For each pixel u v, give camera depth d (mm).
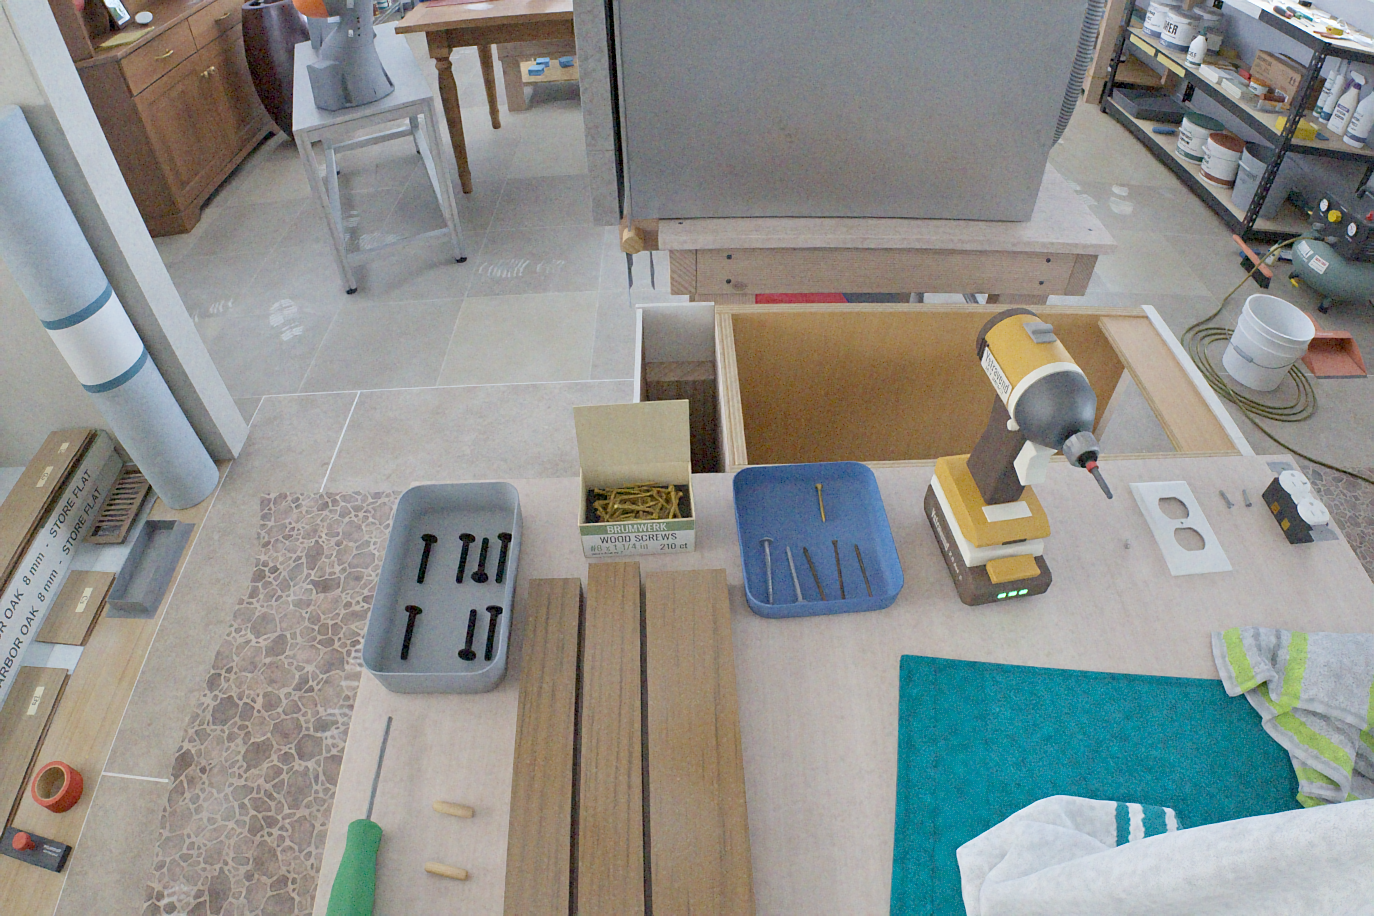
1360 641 527
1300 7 2609
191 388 1808
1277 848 269
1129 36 3438
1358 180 2637
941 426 1090
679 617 595
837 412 1064
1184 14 3066
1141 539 665
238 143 3316
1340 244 2347
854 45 849
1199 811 483
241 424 2040
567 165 3208
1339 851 246
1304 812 267
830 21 828
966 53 854
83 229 1441
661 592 611
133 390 1603
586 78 844
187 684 1522
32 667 1513
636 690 552
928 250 1038
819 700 567
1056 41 836
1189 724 532
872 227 1015
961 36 838
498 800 513
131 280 1553
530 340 2346
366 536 1820
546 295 2513
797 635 607
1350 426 2073
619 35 821
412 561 655
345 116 2137
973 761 524
